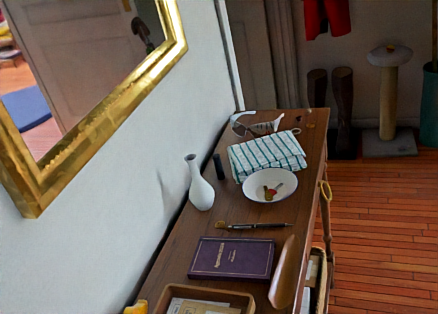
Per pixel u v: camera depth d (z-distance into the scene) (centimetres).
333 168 225.2
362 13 212.3
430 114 211.6
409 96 230.5
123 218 77.7
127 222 78.9
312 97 230.8
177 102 98.5
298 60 237.8
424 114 214.9
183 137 101.8
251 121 124.8
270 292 71.7
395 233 179.3
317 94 228.5
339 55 228.9
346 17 204.3
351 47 224.3
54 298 61.0
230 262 78.8
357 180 213.0
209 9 117.0
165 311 73.6
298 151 103.0
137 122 82.0
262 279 74.2
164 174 92.7
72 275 64.6
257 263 77.2
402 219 185.0
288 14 217.7
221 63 126.5
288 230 84.5
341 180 215.6
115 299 75.5
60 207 62.0
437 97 204.7
